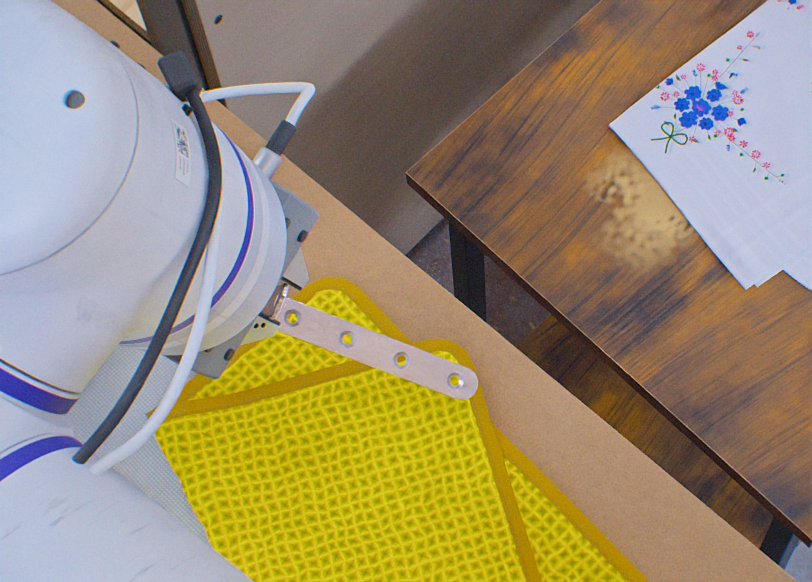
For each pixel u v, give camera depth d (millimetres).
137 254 629
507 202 1336
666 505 982
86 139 579
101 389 1007
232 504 969
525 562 963
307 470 983
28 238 578
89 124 580
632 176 1345
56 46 584
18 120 581
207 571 613
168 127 632
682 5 1403
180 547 617
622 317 1300
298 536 967
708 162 1344
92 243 600
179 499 982
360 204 1673
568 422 1001
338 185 1605
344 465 984
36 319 623
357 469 983
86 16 1102
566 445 995
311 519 972
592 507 982
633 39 1391
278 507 973
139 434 638
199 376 1007
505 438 994
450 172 1345
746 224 1325
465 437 991
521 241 1323
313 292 1028
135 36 1097
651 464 991
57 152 577
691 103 1364
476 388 980
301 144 1492
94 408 1003
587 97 1371
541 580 959
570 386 1702
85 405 1003
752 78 1372
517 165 1348
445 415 996
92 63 586
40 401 640
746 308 1303
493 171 1346
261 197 730
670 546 973
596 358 1714
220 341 756
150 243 632
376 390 1001
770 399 1275
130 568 599
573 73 1379
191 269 652
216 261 658
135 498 630
